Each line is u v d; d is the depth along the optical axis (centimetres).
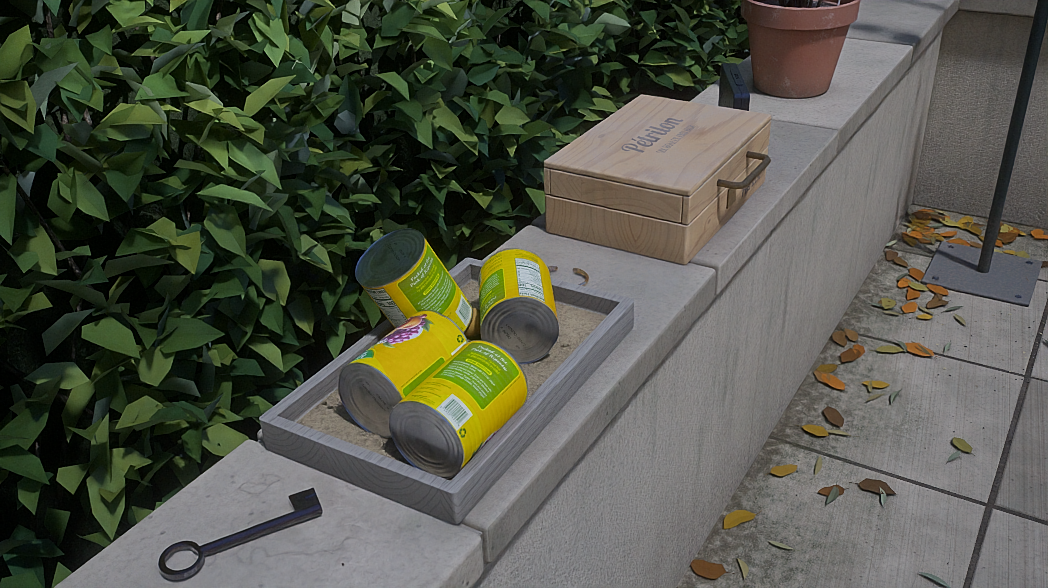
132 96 110.6
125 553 78.5
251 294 114.3
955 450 170.2
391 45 133.1
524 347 96.1
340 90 128.4
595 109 191.9
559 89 168.0
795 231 155.8
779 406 176.2
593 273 115.5
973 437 173.1
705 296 114.2
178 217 109.4
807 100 164.0
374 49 133.7
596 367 98.0
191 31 100.4
